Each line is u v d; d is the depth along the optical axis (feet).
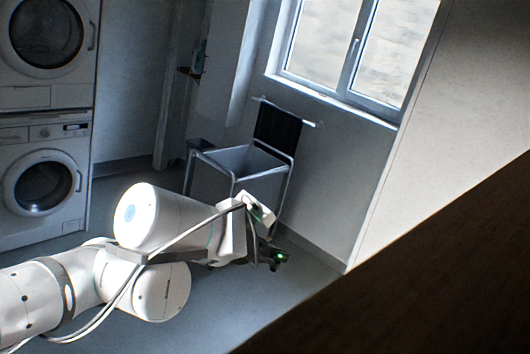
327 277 10.629
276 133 10.859
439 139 4.358
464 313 0.590
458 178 4.308
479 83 4.035
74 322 7.652
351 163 10.172
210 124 12.965
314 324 0.502
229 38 11.047
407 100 9.409
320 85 10.862
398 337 0.515
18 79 7.503
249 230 2.589
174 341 7.791
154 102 12.676
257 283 9.797
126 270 2.069
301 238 11.512
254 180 9.187
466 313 0.591
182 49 12.291
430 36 8.872
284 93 11.037
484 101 4.036
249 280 9.826
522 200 1.070
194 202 2.273
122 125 12.193
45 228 9.207
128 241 2.044
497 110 3.980
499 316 0.603
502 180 1.182
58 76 7.855
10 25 6.976
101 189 11.841
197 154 9.490
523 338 0.571
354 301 0.557
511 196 1.078
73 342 7.280
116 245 2.305
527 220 0.957
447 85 4.218
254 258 2.605
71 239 9.659
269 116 10.880
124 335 7.653
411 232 0.772
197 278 9.471
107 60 10.999
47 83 7.904
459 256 0.733
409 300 0.587
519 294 0.668
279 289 9.788
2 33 6.878
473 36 3.997
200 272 9.676
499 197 1.051
